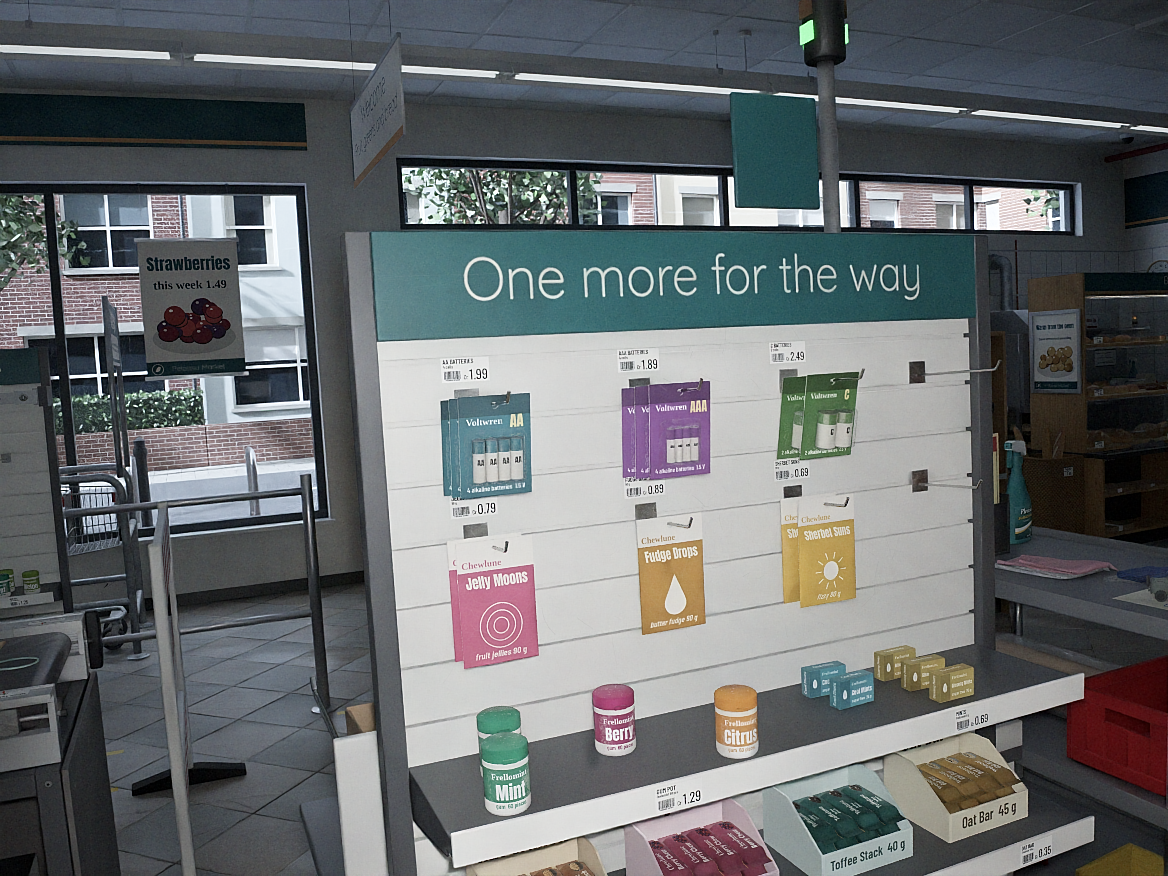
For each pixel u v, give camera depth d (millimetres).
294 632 5219
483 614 1124
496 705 1227
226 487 12598
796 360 1380
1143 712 1792
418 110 6387
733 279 1311
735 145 1474
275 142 6025
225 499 3767
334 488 6302
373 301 1121
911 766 1384
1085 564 2113
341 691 4199
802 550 1303
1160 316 8858
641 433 1211
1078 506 6058
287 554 6205
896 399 1457
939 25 5290
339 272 6241
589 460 1260
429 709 1192
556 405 1238
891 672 1400
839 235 1378
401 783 1164
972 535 1533
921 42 5583
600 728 1189
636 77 4953
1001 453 4770
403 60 4479
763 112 1491
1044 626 4563
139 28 4066
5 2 4215
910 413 1469
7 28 3866
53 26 3934
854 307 1394
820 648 1425
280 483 12737
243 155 5967
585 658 1273
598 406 1261
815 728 1237
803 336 1383
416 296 1141
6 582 3255
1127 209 9063
